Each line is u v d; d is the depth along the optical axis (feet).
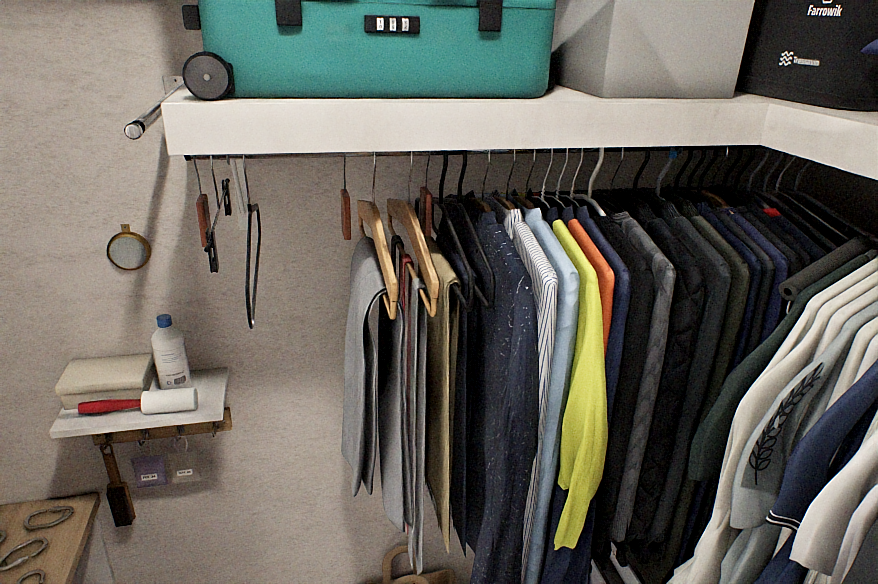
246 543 5.363
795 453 2.564
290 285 4.443
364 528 5.612
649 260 3.230
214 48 2.589
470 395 3.624
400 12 2.666
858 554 2.267
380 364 3.911
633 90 3.135
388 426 3.633
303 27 2.602
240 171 4.011
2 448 4.455
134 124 2.597
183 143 2.575
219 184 4.028
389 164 4.236
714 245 3.378
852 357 2.603
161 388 4.200
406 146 2.802
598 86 3.135
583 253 3.134
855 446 2.588
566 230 3.279
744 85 3.532
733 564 3.179
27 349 4.192
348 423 4.136
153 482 4.684
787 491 2.600
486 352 3.334
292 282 4.436
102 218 3.947
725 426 3.075
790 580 2.859
